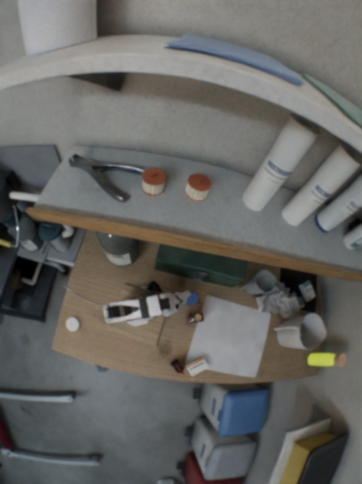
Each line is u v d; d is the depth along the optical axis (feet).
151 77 0.999
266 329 2.348
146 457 3.161
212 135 1.388
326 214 1.405
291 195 1.656
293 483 0.746
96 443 3.190
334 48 0.451
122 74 0.981
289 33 0.505
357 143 0.418
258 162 1.526
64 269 5.050
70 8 0.316
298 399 2.278
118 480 2.586
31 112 1.229
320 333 1.953
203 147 1.516
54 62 0.354
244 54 0.476
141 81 1.032
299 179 1.556
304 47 0.549
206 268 2.195
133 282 2.459
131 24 0.629
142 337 2.129
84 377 4.084
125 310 1.717
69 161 1.423
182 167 1.606
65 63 0.365
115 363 2.000
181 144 1.526
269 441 2.269
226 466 2.030
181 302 1.913
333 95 0.529
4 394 2.957
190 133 1.409
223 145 1.455
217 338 2.253
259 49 0.678
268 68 0.423
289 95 0.387
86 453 2.949
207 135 1.397
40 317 4.328
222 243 1.265
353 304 1.972
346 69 0.532
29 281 4.309
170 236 1.244
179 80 1.002
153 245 2.706
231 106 1.118
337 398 1.527
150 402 4.017
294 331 1.957
